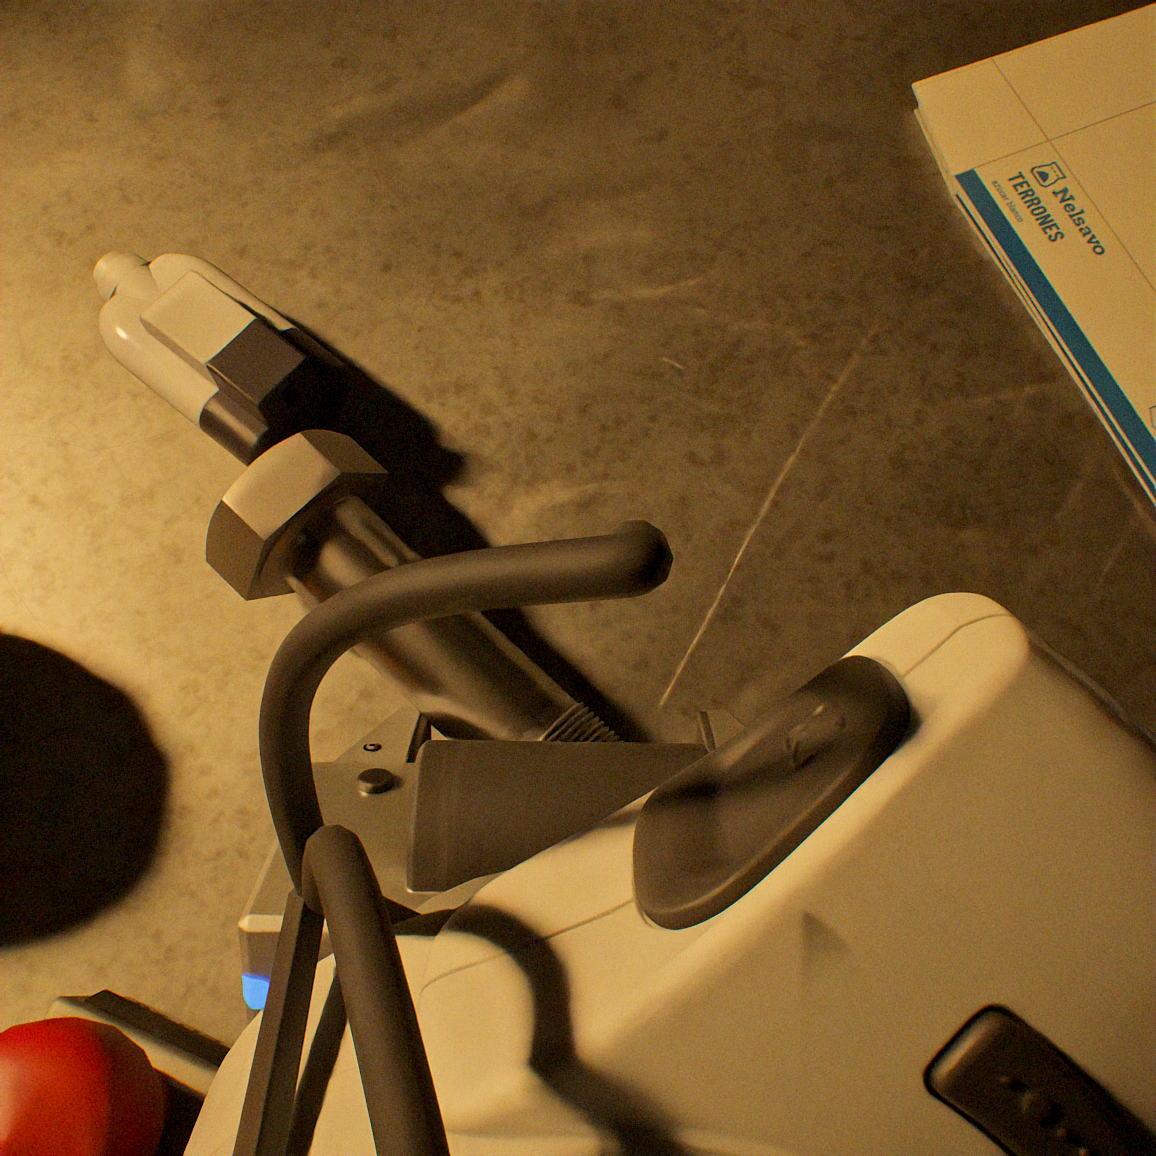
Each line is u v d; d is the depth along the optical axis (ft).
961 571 0.917
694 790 0.379
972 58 1.089
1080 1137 0.331
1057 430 0.958
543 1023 0.322
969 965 0.323
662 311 0.999
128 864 0.846
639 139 1.061
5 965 0.823
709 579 0.917
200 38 1.105
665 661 0.894
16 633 0.906
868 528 0.930
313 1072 0.360
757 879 0.322
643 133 1.063
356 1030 0.274
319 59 1.095
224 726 0.880
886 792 0.315
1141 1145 0.343
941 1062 0.324
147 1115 0.568
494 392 0.974
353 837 0.331
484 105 1.075
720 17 1.108
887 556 0.922
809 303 1.001
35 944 0.827
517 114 1.071
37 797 0.863
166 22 1.111
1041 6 1.110
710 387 0.974
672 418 0.965
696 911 0.325
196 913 0.834
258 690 0.889
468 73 1.088
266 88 1.084
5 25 1.112
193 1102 0.688
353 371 0.982
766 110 1.071
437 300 1.005
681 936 0.323
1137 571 0.916
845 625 0.903
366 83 1.085
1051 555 0.921
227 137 1.065
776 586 0.914
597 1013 0.314
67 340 0.994
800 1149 0.320
